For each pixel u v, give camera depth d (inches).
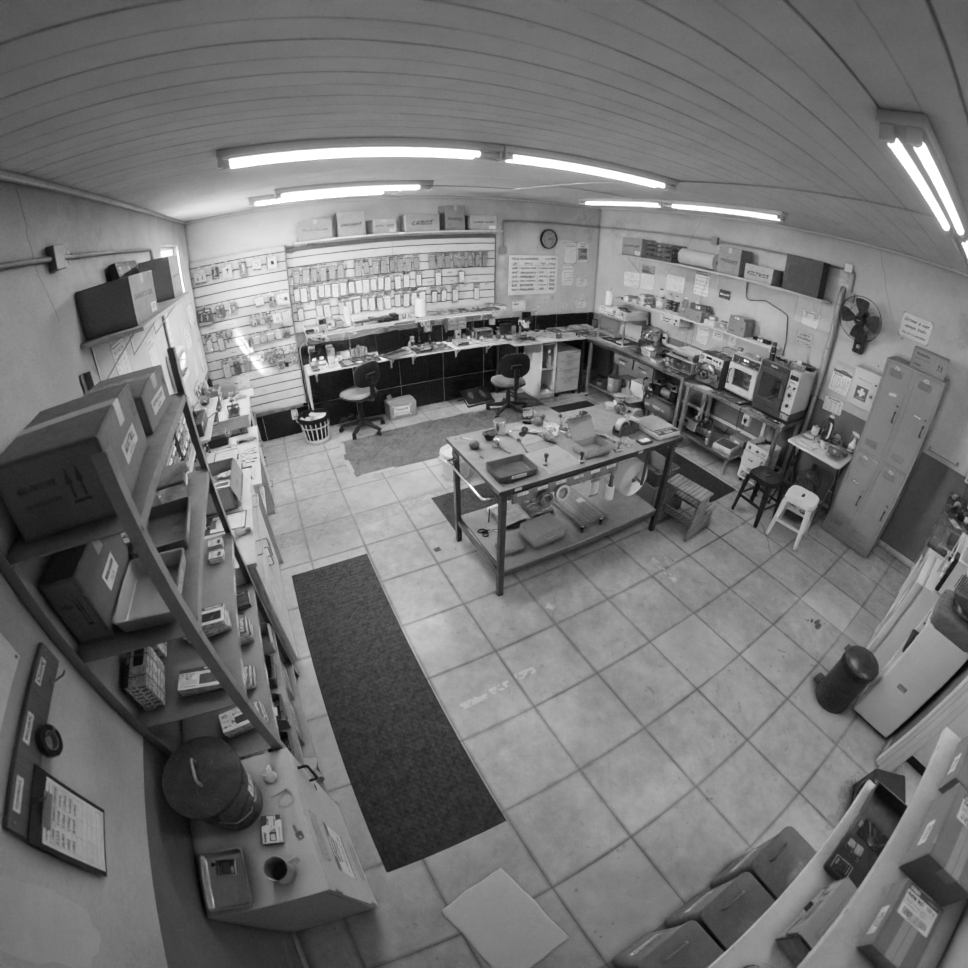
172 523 49.63
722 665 94.45
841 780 62.78
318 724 82.09
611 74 28.66
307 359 186.13
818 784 63.61
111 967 11.83
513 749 79.65
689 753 75.91
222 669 39.01
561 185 121.94
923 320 95.25
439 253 189.04
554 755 78.25
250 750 48.22
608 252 223.00
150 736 37.93
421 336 208.06
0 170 19.79
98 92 16.84
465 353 224.37
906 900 13.22
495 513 131.20
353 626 106.34
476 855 60.58
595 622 108.87
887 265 100.60
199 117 30.59
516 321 228.93
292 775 46.16
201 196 82.09
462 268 198.16
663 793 69.06
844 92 18.79
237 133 40.05
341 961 41.46
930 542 78.32
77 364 43.96
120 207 60.43
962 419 90.78
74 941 10.78
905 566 117.62
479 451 112.36
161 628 35.38
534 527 122.23
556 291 231.07
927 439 104.41
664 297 194.27
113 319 47.84
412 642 103.22
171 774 34.83
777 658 94.05
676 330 199.53
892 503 110.90
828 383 136.64
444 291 200.80
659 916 48.18
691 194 105.57
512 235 202.27
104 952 12.38
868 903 15.25
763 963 20.18
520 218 199.15
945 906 11.88
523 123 49.75
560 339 221.65
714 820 62.41
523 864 59.05
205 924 26.57
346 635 103.75
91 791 23.31
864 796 32.46
